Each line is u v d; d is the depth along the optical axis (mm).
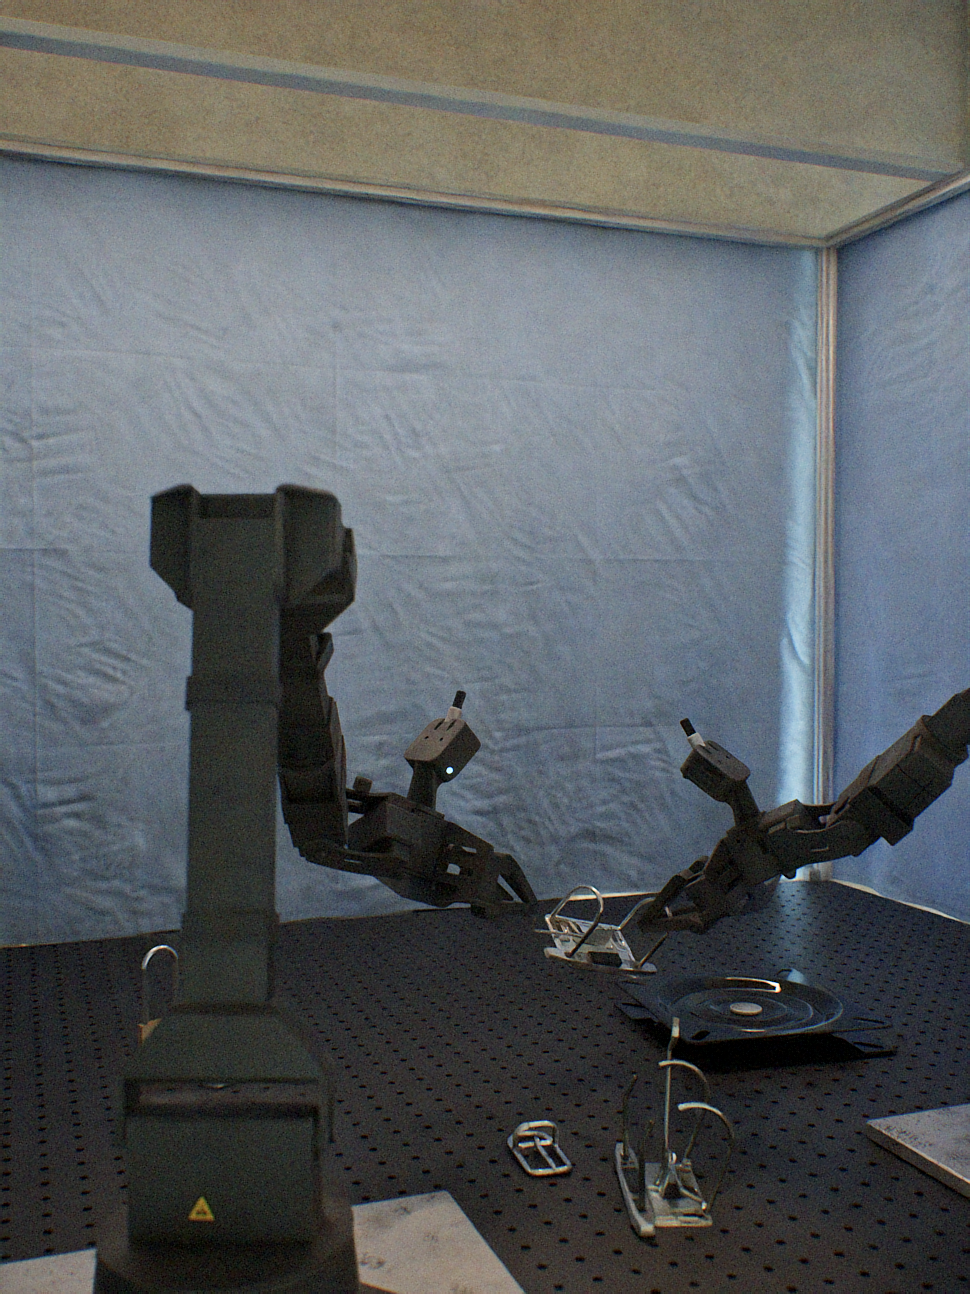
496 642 1729
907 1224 821
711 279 1834
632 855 1815
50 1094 1047
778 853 1030
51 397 1527
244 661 631
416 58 2233
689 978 1295
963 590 1641
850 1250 787
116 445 1550
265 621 632
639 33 2378
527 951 1496
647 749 1815
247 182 1586
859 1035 1185
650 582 1811
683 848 1838
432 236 1694
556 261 1752
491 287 1717
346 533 708
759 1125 981
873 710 1824
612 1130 972
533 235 1737
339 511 671
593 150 2352
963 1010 1269
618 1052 1147
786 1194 864
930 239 1701
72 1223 823
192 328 1588
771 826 1039
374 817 956
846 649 1888
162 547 657
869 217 1770
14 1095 1045
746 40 2456
